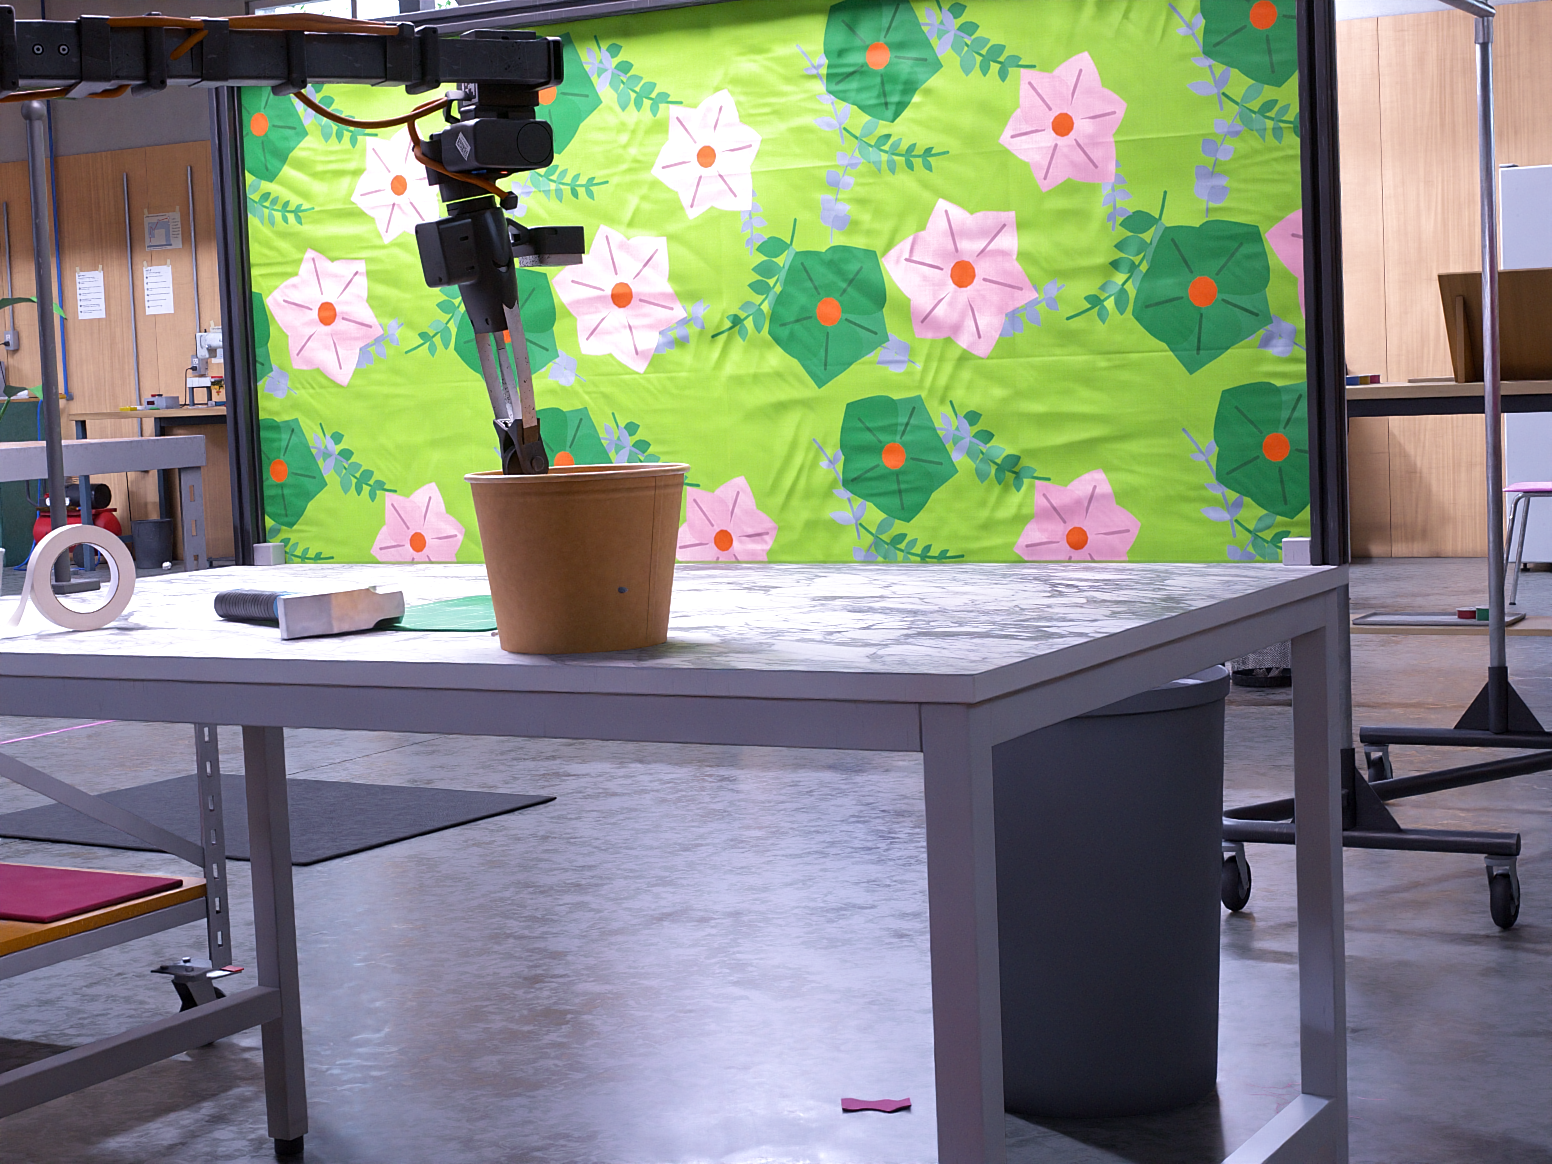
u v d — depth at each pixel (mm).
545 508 2000
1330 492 2523
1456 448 11469
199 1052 3777
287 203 3161
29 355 15580
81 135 15228
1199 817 3271
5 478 3403
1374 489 11668
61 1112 3483
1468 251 11360
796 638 2063
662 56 2880
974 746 1801
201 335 14331
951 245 2729
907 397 2772
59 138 15315
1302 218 2511
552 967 4235
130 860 5374
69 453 3507
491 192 2042
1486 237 5175
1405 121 11439
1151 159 2611
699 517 2914
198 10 14709
